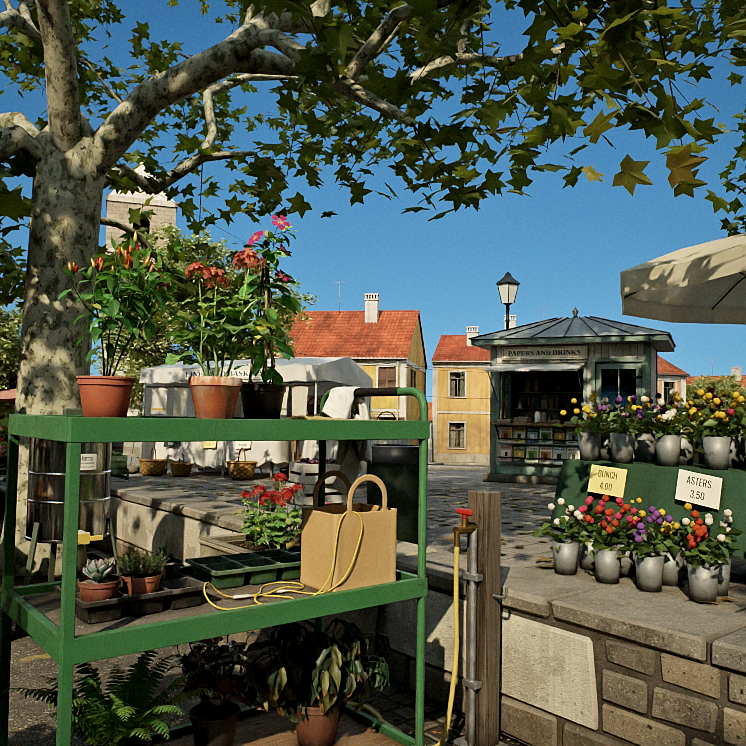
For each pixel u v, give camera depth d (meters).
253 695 1.885
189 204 7.264
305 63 4.085
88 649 1.384
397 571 2.017
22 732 2.430
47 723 2.505
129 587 1.601
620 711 2.160
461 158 5.767
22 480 4.822
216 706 1.930
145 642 1.454
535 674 2.402
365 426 1.829
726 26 3.731
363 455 2.207
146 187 6.975
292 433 1.691
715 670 1.949
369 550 1.890
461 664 2.661
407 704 2.757
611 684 2.182
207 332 1.663
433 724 2.568
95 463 3.682
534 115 5.351
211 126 7.899
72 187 5.034
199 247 7.545
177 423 1.513
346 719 2.118
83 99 9.270
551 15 4.684
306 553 1.918
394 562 1.941
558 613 2.336
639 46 3.871
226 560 1.994
